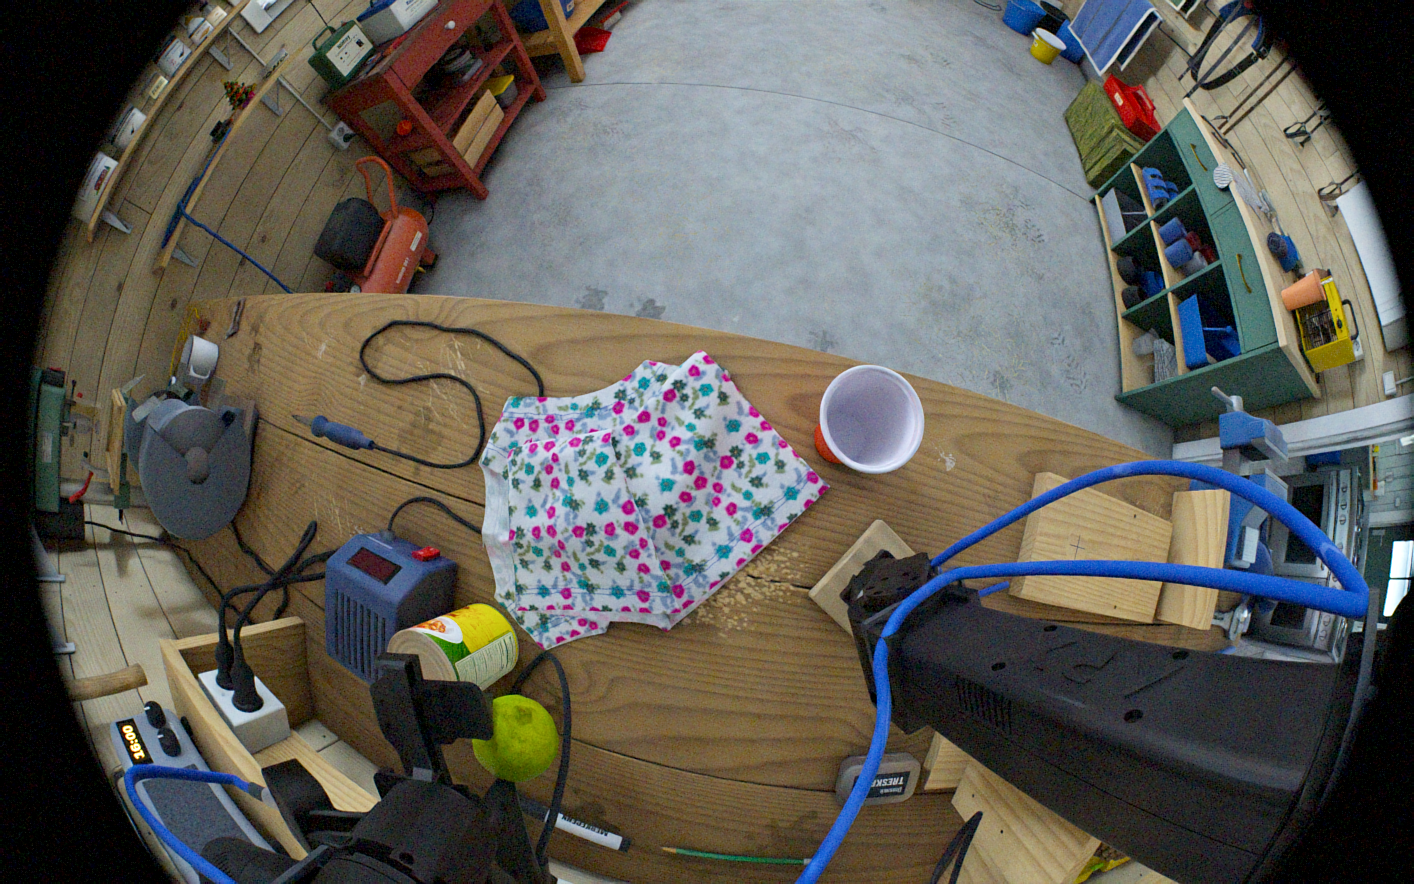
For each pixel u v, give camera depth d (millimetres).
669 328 365
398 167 1123
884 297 1288
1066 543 312
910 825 307
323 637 349
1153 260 1096
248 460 326
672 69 1441
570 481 330
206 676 150
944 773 295
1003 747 104
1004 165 1335
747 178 1353
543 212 1374
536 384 365
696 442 341
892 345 1271
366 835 71
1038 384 1239
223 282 588
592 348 366
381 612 262
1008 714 101
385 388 374
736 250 1322
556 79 1472
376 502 362
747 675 333
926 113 1373
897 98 1385
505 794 186
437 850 84
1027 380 1242
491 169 1418
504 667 315
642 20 1511
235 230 561
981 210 1313
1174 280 884
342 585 266
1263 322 456
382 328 378
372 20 514
